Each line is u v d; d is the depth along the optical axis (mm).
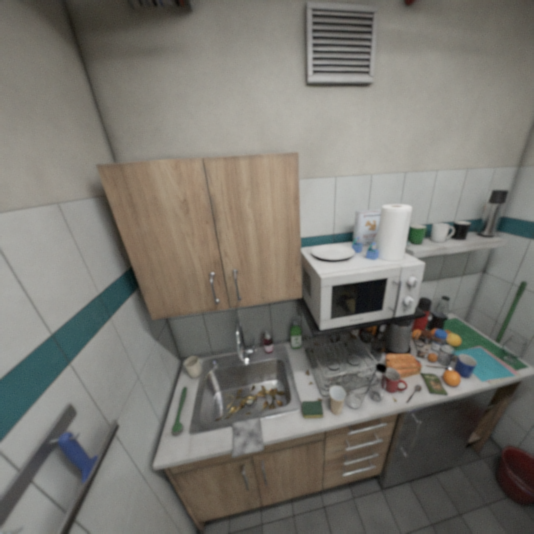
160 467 854
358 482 1399
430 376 1119
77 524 518
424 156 1098
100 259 729
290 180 762
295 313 1348
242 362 1295
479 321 1562
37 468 443
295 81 881
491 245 1158
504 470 1266
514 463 1346
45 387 490
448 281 1467
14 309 446
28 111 527
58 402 516
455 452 1305
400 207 833
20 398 435
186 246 791
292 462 1085
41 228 528
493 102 1047
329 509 1294
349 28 821
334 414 983
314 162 1020
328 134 982
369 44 851
